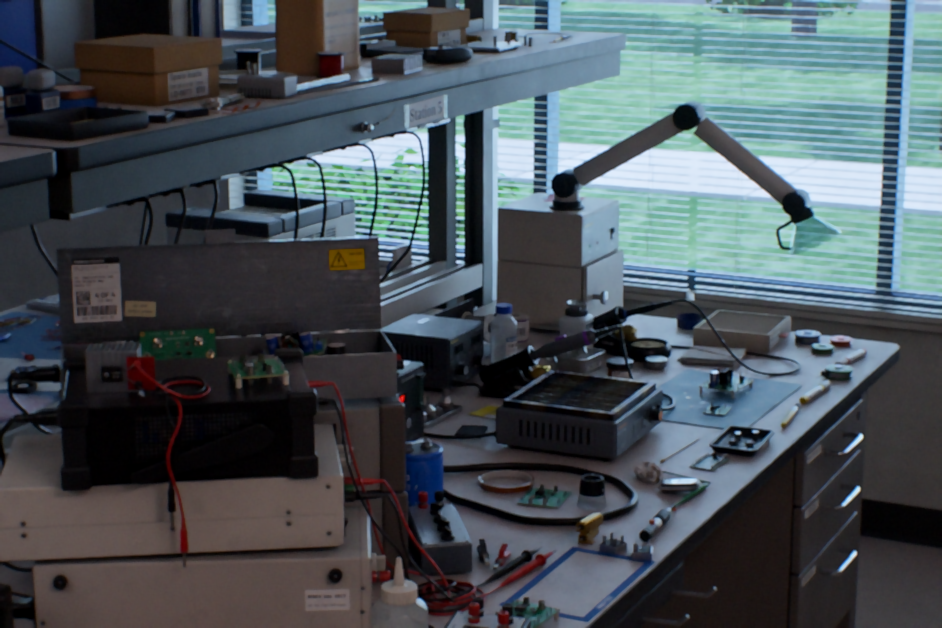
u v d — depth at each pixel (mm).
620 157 3706
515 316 3738
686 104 3627
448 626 2183
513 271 3809
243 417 2145
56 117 2431
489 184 4024
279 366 2235
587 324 3587
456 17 3516
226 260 2499
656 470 2876
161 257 2482
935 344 4799
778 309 4948
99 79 2694
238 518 2178
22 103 2533
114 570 2172
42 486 2144
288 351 2333
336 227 4118
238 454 2140
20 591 2445
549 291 3782
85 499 2149
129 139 2360
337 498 2188
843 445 3566
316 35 3033
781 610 3408
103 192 2343
